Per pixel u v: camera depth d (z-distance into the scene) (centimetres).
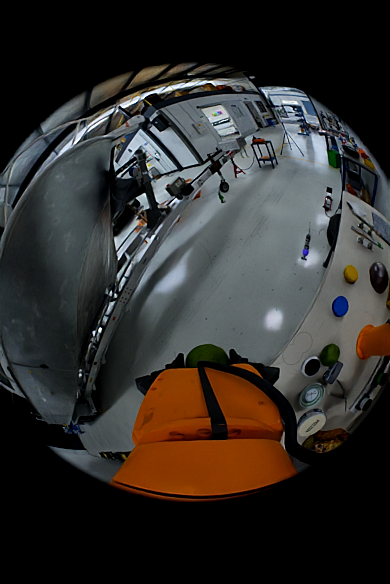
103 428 153.5
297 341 33.8
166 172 534.4
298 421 18.1
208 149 336.0
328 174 110.1
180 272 205.0
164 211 196.9
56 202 57.7
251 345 116.3
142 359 178.9
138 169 131.6
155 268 243.8
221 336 136.2
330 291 32.1
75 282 101.1
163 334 177.0
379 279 14.6
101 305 184.4
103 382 210.4
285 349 35.1
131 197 158.8
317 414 13.9
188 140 283.3
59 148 144.3
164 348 167.1
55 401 73.5
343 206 32.7
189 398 6.9
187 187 164.5
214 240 194.1
